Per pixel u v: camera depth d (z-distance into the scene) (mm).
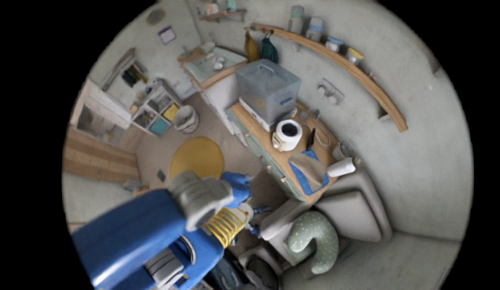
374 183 579
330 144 664
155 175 1483
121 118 1255
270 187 1463
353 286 419
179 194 126
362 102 356
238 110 697
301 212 845
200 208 128
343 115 514
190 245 271
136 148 1572
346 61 209
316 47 239
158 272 123
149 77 736
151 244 65
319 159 649
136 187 1353
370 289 294
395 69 110
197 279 260
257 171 1491
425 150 162
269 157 754
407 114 183
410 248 258
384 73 164
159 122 1361
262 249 1025
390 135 319
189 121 1357
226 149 1534
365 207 502
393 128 285
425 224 200
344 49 215
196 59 736
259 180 1475
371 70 203
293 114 650
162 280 116
